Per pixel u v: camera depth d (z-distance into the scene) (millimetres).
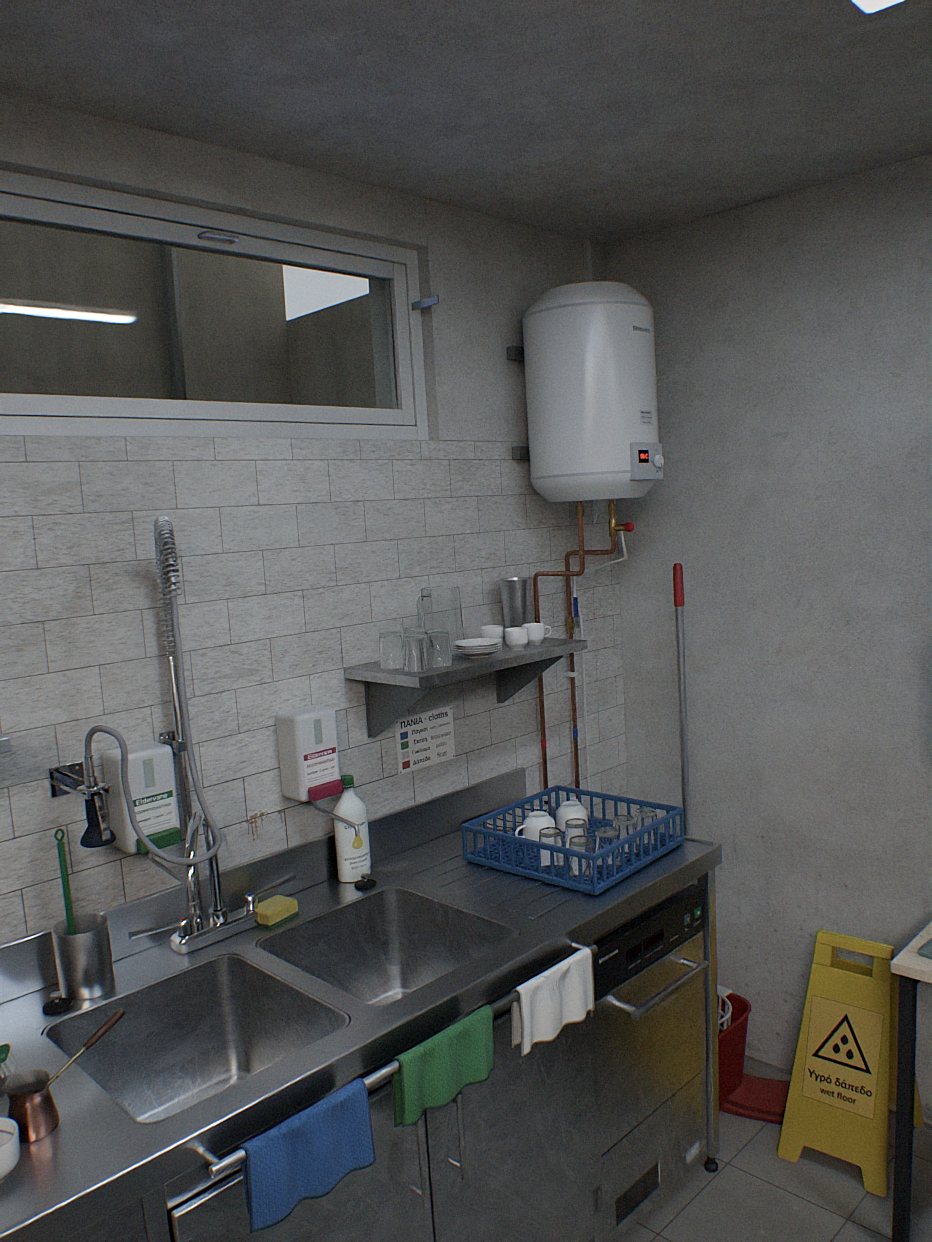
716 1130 2401
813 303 2489
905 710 2451
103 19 1440
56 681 1781
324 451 2206
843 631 2546
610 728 3056
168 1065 1787
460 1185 1694
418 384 2460
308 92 1754
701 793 2932
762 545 2684
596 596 2974
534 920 1955
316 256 2220
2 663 1708
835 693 2583
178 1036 1803
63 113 1738
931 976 1932
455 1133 1679
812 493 2560
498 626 2507
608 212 2600
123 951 1876
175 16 1450
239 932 1967
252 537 2077
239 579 2058
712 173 2323
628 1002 2104
